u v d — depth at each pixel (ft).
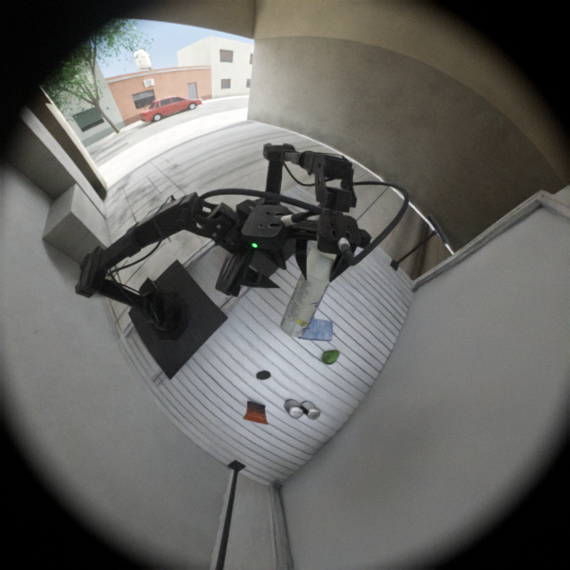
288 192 3.341
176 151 8.405
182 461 1.828
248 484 1.742
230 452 1.428
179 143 9.078
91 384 1.356
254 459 1.457
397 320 2.695
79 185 2.390
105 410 1.271
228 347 2.068
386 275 2.990
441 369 1.165
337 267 0.998
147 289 1.781
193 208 0.496
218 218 0.638
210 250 2.497
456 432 0.482
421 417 0.927
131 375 3.017
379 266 3.033
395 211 9.118
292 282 2.574
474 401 0.530
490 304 0.886
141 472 0.863
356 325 2.501
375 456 0.928
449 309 1.635
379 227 7.942
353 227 0.605
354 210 8.011
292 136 11.288
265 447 1.568
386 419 1.326
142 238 0.598
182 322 1.888
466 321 1.183
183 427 1.433
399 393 1.520
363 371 2.277
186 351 1.791
